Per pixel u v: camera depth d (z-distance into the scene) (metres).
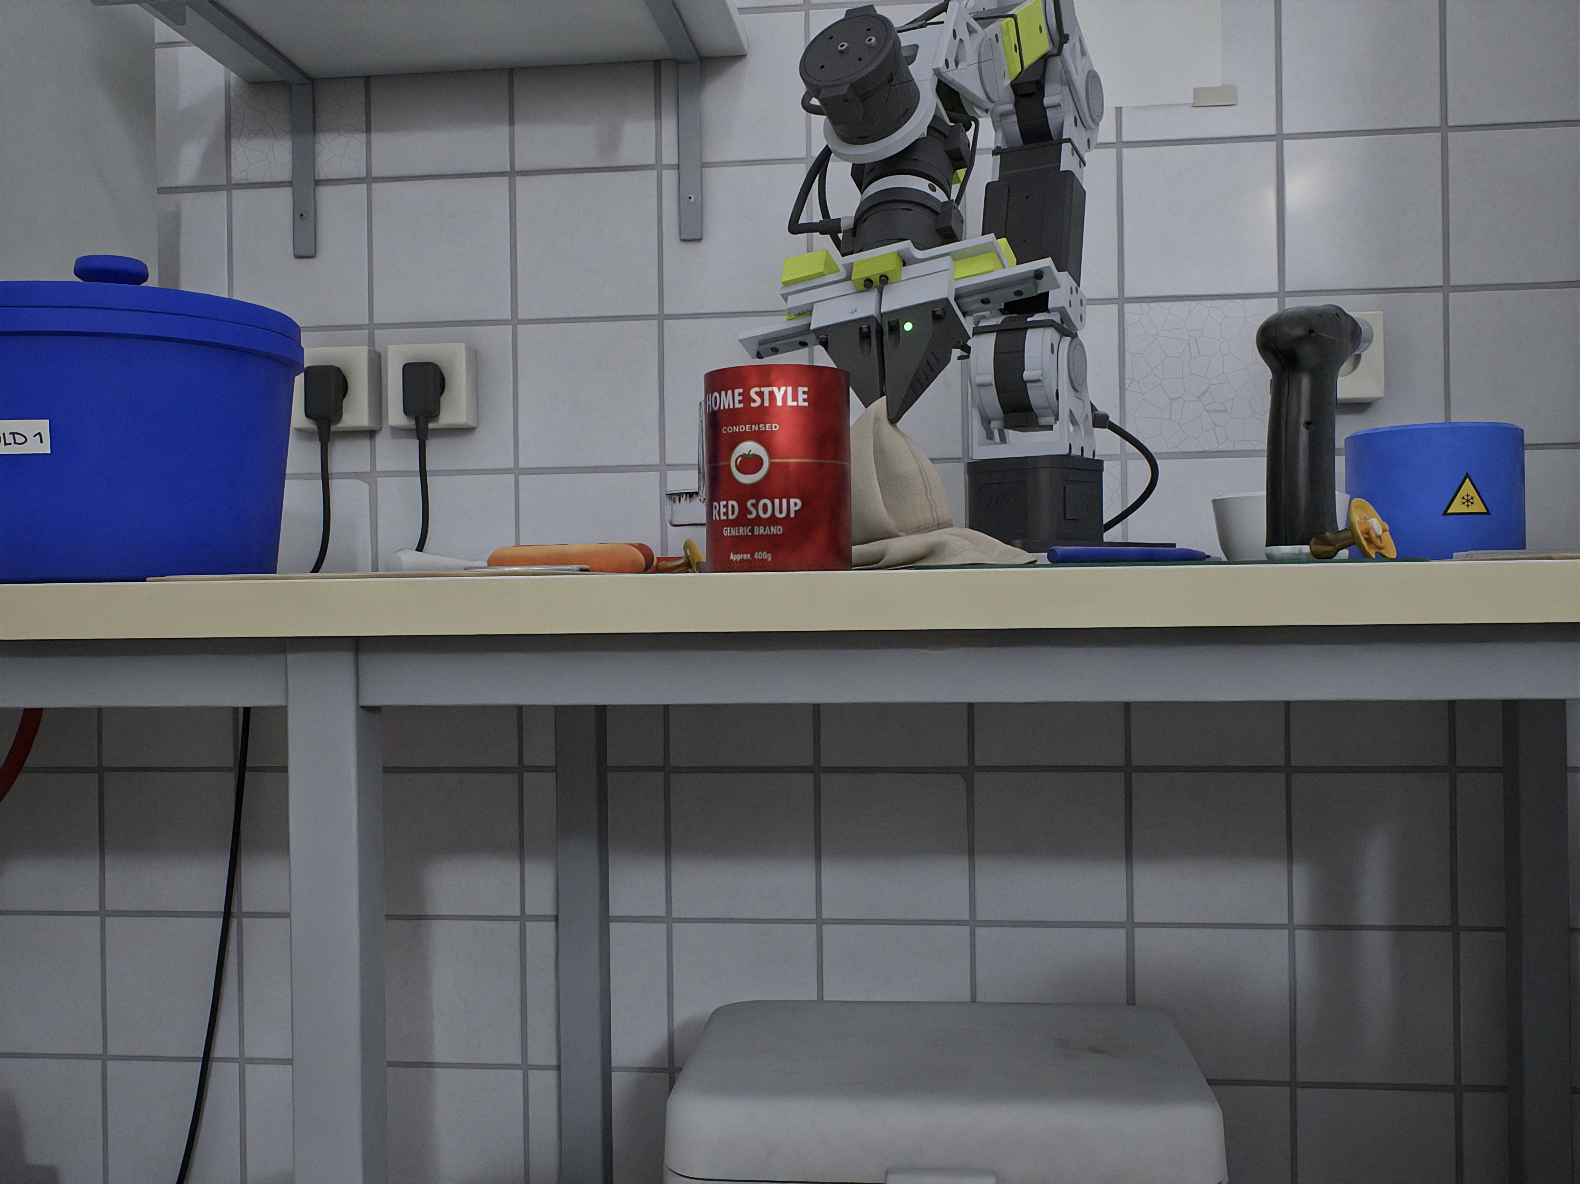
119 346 0.897
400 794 1.499
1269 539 0.872
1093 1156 0.934
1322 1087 1.399
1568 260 1.372
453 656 0.805
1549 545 1.374
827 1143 0.950
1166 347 1.413
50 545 0.897
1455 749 1.384
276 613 0.778
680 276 1.465
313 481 1.508
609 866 1.474
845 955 1.447
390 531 1.499
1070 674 0.768
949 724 1.436
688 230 1.456
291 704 0.810
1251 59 1.403
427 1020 1.496
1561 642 0.741
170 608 0.785
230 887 1.494
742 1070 1.019
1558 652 0.741
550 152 1.480
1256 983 1.404
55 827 1.540
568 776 1.346
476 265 1.489
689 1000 1.465
